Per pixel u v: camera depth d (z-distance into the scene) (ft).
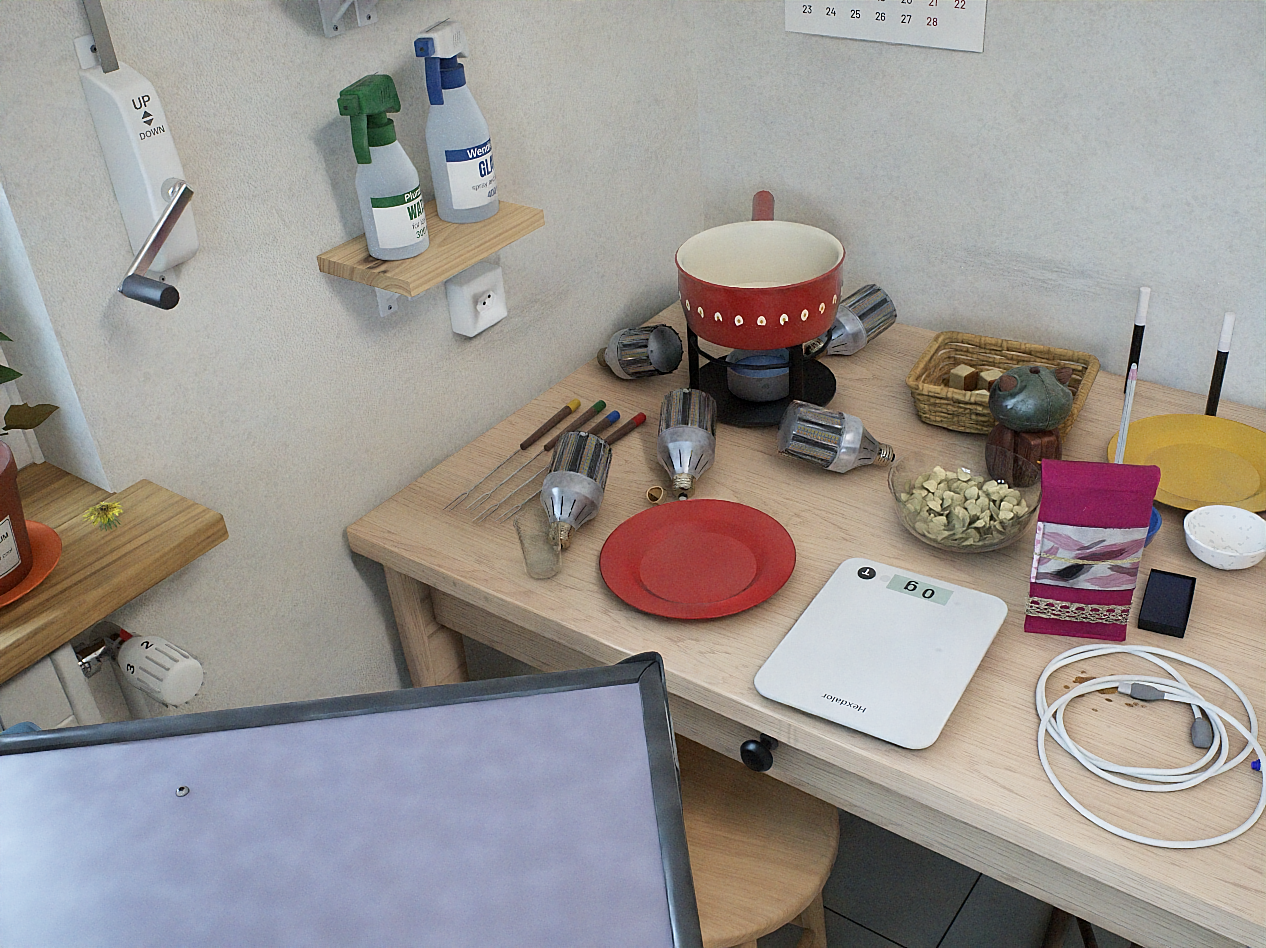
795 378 4.847
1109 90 4.690
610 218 5.503
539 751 2.225
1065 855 3.236
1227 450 4.606
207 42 3.665
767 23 5.397
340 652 4.857
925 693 3.605
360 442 4.633
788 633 3.863
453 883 1.995
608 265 5.587
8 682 3.436
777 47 5.425
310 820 2.125
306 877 2.024
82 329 3.594
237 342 4.054
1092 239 5.010
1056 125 4.873
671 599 4.103
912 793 3.468
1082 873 3.408
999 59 4.879
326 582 4.690
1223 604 3.926
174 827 2.132
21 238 3.379
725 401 5.096
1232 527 4.161
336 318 4.371
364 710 2.331
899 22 5.025
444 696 2.340
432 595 4.710
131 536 3.628
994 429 4.455
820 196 5.663
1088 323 5.195
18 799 2.210
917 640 3.796
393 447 4.784
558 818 2.093
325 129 4.105
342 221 4.272
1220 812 3.249
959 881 6.079
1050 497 3.560
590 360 5.561
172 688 3.560
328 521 4.611
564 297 5.391
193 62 3.646
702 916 4.260
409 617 4.784
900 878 6.118
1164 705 3.581
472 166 4.251
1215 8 4.342
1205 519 4.169
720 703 3.779
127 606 3.986
